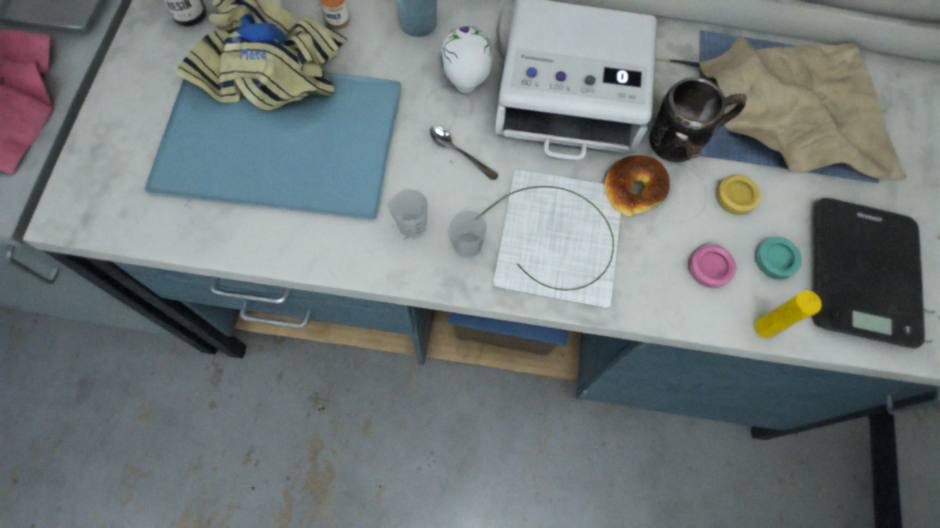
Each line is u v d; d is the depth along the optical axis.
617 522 1.624
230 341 1.637
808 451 1.701
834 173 0.982
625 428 1.713
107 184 0.946
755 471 1.679
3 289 1.396
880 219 0.935
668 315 0.890
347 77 1.022
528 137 0.968
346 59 1.043
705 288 0.907
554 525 1.618
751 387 1.184
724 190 0.945
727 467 1.681
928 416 1.507
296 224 0.929
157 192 0.934
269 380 1.738
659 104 1.024
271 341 1.779
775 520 1.633
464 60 0.924
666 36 1.077
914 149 1.007
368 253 0.914
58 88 1.009
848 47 1.055
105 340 1.768
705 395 1.305
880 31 1.034
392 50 1.052
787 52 1.067
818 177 0.981
